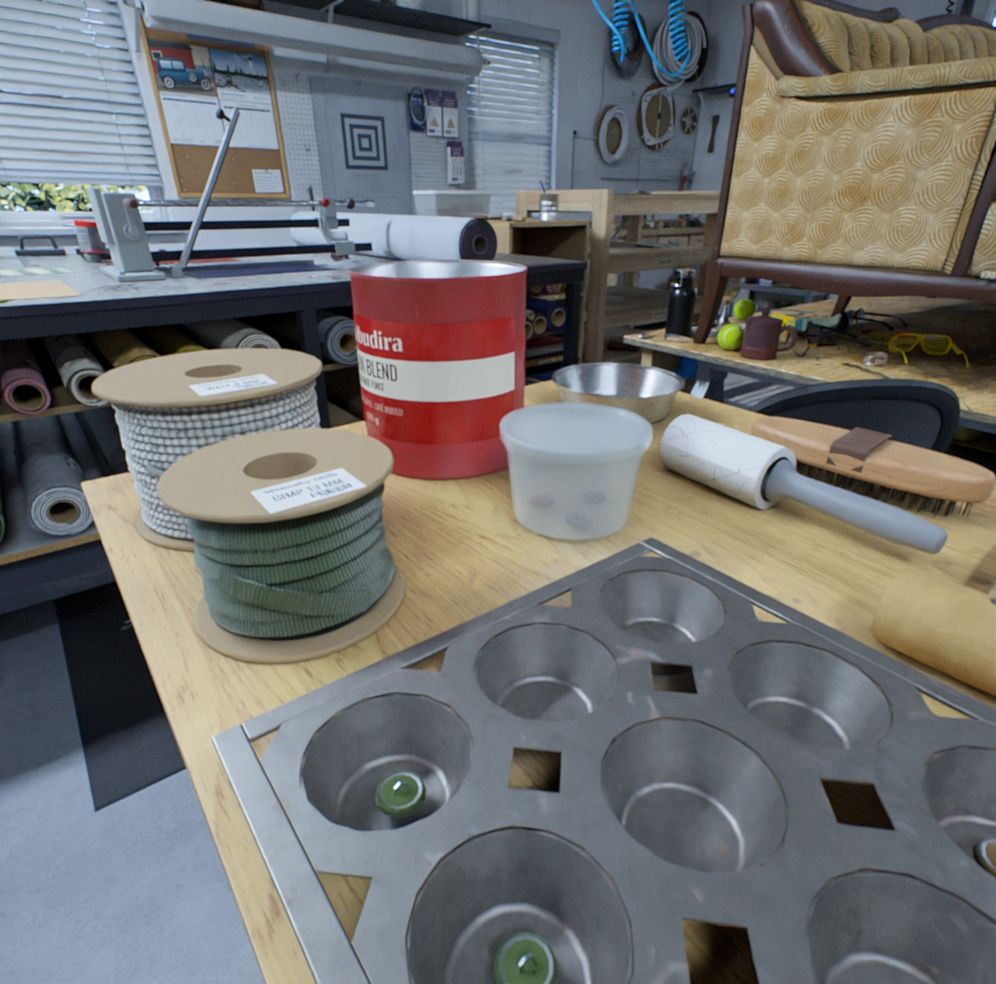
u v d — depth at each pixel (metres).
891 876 0.199
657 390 0.740
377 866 0.200
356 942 0.180
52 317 1.279
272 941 0.208
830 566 0.419
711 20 5.154
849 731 0.282
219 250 1.747
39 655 1.630
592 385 0.766
